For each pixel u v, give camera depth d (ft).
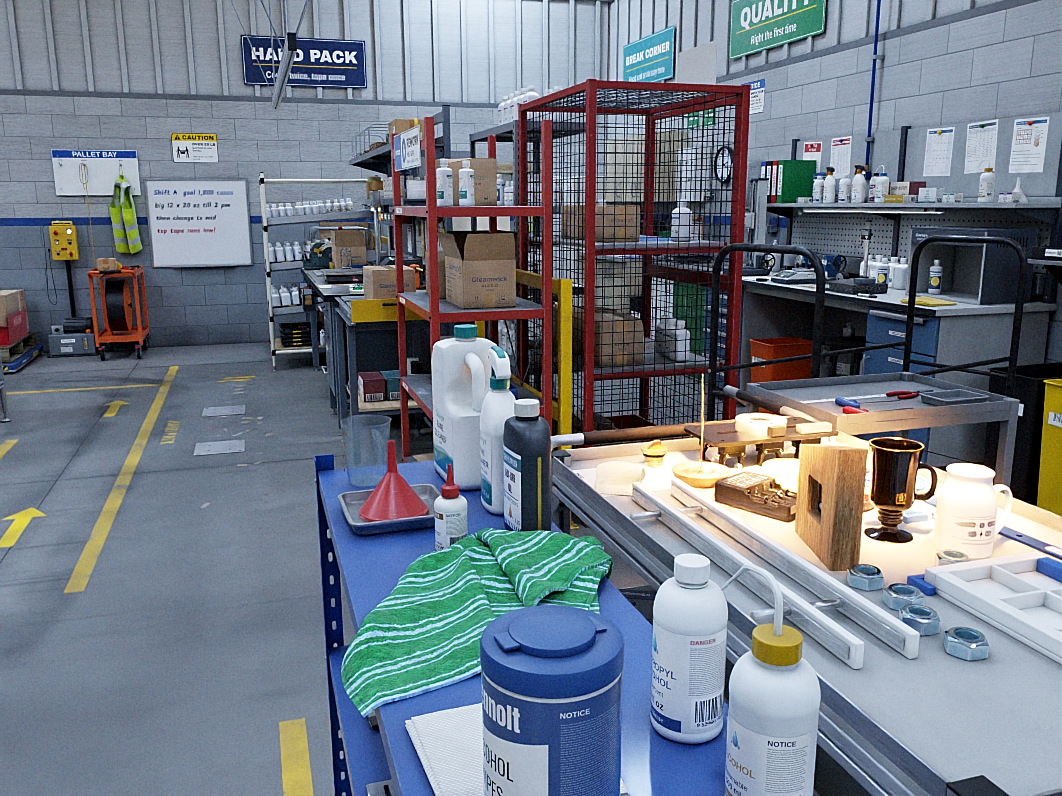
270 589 10.947
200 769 7.470
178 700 8.509
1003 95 15.587
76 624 10.058
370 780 4.629
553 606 2.334
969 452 14.987
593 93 11.744
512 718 2.069
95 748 7.765
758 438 5.682
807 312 20.508
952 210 16.757
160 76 27.913
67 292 28.349
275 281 30.176
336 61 29.352
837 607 3.696
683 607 2.742
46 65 27.013
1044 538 4.545
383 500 4.793
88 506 13.985
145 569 11.564
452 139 30.981
